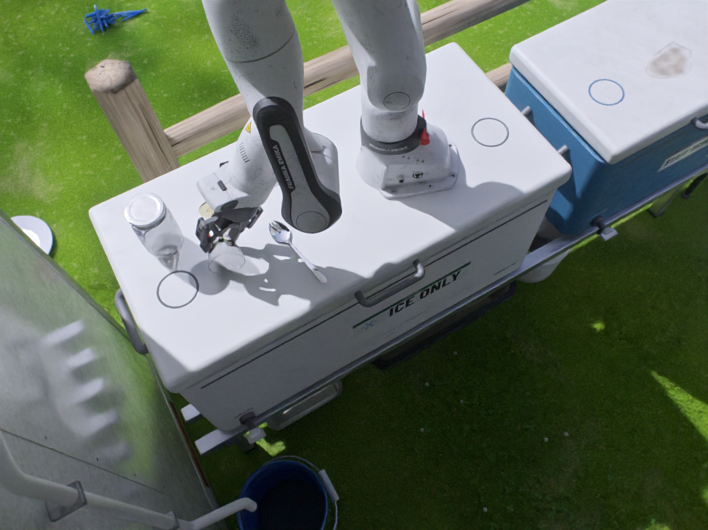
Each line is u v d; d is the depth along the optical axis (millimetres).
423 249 1239
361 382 1997
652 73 1481
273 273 1221
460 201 1284
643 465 1850
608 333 2041
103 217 1296
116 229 1281
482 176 1312
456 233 1257
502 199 1283
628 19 1567
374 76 961
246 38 787
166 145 1489
